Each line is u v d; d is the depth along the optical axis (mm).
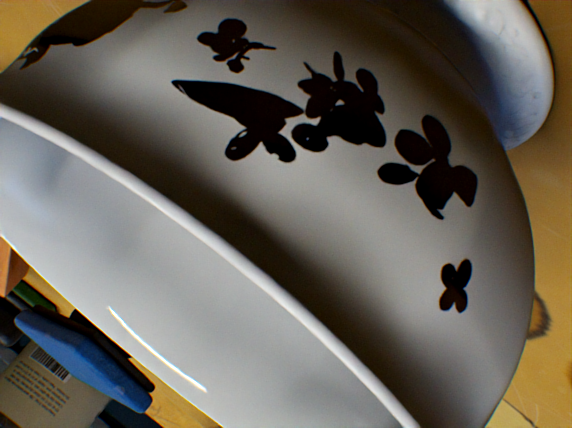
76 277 179
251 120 104
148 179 96
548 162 172
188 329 185
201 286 187
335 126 105
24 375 788
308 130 104
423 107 115
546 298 213
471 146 118
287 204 101
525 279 126
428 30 141
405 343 104
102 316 183
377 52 115
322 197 103
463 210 111
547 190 179
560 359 234
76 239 175
